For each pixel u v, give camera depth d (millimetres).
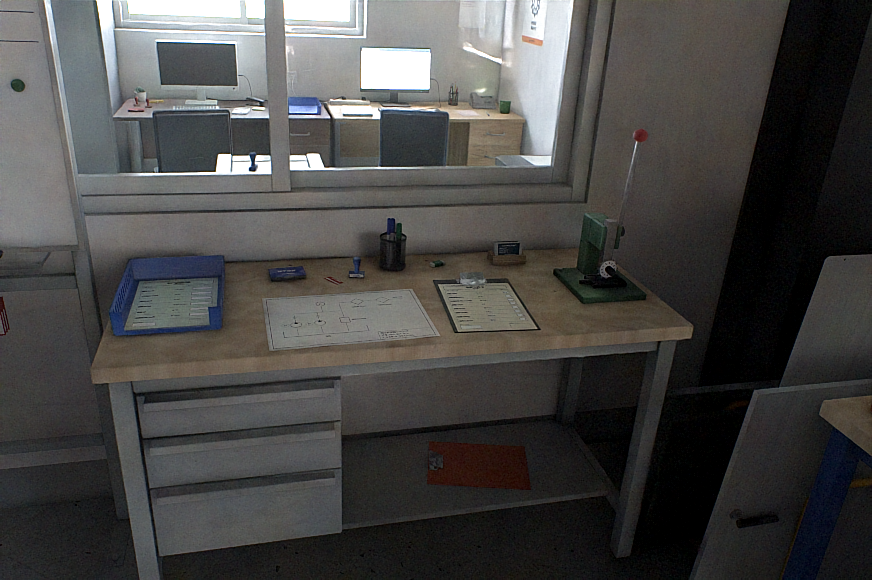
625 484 2172
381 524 2360
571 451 2480
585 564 2244
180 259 1999
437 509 2178
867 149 2143
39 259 1841
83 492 2382
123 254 2085
